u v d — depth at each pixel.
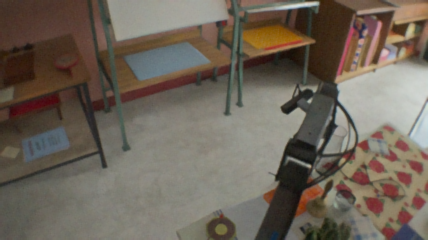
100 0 1.680
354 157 1.243
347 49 2.878
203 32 2.728
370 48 3.088
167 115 2.611
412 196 1.076
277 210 0.739
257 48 2.529
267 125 2.555
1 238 1.627
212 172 2.145
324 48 2.971
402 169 1.189
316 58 3.111
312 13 2.959
